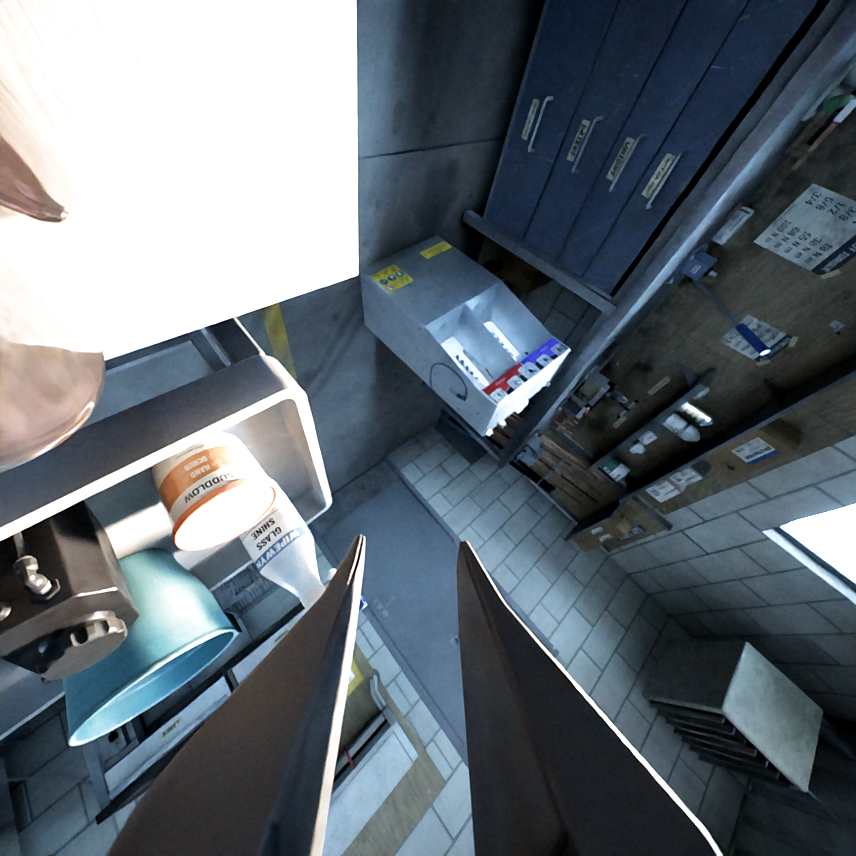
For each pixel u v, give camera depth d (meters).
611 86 0.973
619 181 1.066
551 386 1.672
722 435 1.698
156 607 0.416
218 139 0.213
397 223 1.354
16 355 0.096
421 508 2.943
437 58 1.018
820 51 0.690
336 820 1.666
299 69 0.216
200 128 0.204
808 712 1.744
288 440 0.530
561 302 2.098
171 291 0.256
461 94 1.152
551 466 2.851
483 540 2.841
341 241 0.325
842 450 1.458
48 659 0.270
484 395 1.189
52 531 0.303
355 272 0.366
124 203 0.205
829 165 1.124
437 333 1.377
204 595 0.473
